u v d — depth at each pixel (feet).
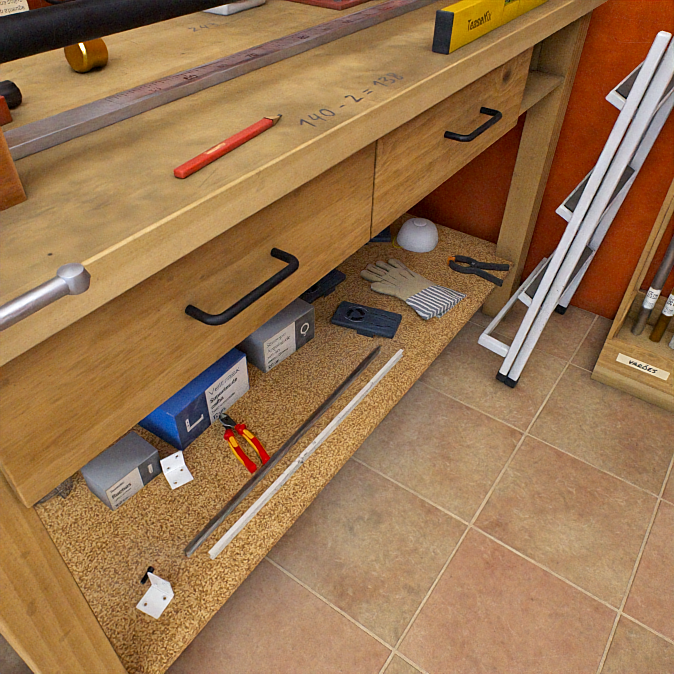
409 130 2.490
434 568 3.813
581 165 5.133
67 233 1.388
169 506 3.374
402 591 3.697
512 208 5.011
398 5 2.971
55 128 1.754
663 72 3.194
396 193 2.623
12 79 2.192
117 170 1.638
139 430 3.789
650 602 3.663
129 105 1.907
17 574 1.684
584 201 3.746
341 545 3.926
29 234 1.382
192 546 3.131
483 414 4.810
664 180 4.809
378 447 4.544
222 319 1.735
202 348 1.911
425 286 4.862
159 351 1.746
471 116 2.976
